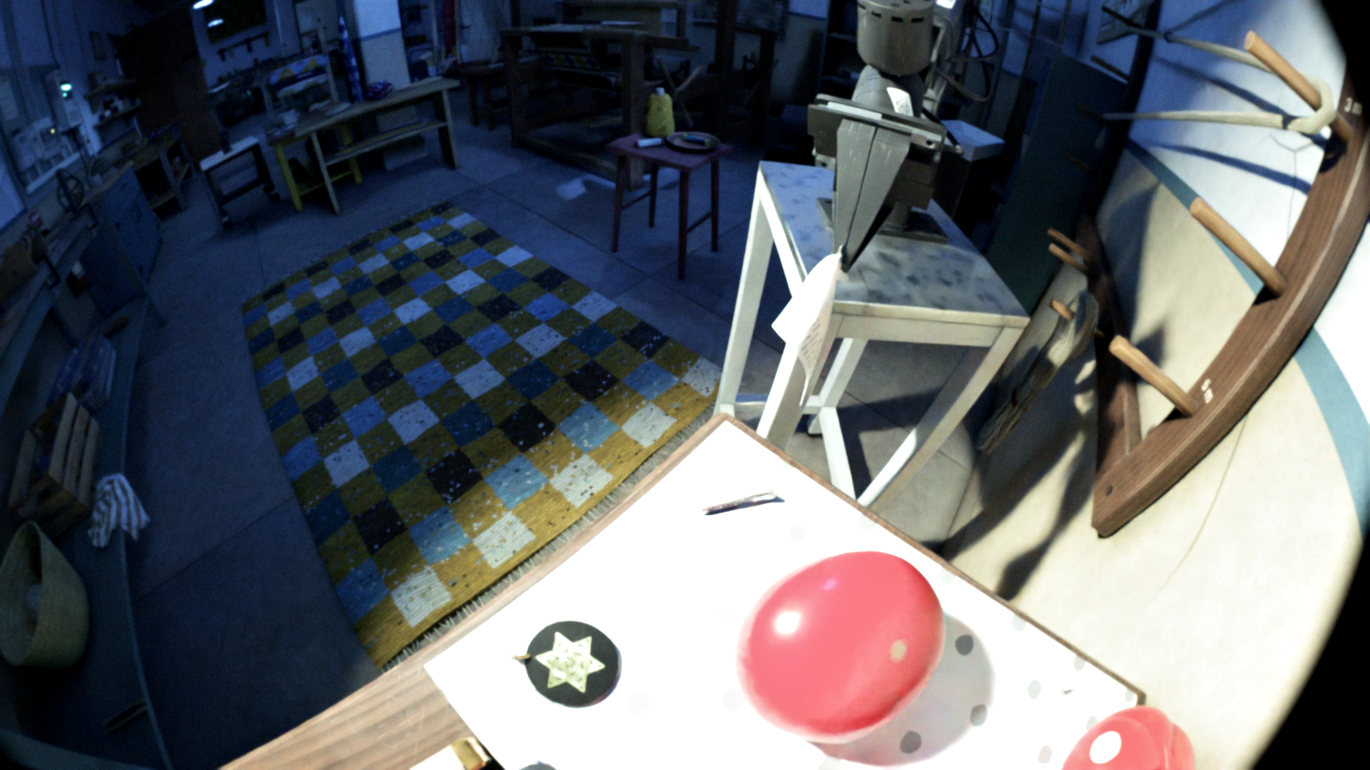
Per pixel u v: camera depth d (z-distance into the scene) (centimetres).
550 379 130.3
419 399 123.6
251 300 162.2
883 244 50.6
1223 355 16.5
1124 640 16.1
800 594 16.3
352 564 84.2
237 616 67.6
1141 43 46.7
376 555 86.9
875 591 15.3
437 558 88.3
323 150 231.3
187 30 259.9
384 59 224.4
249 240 209.5
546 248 185.3
